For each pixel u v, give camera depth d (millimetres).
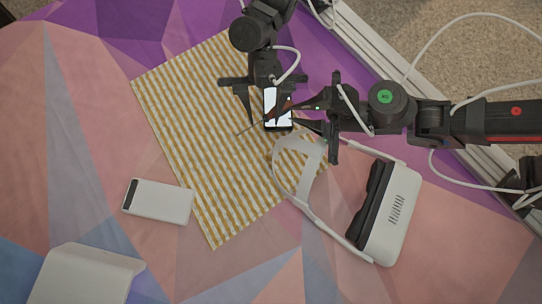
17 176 904
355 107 676
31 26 1125
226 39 1092
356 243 790
